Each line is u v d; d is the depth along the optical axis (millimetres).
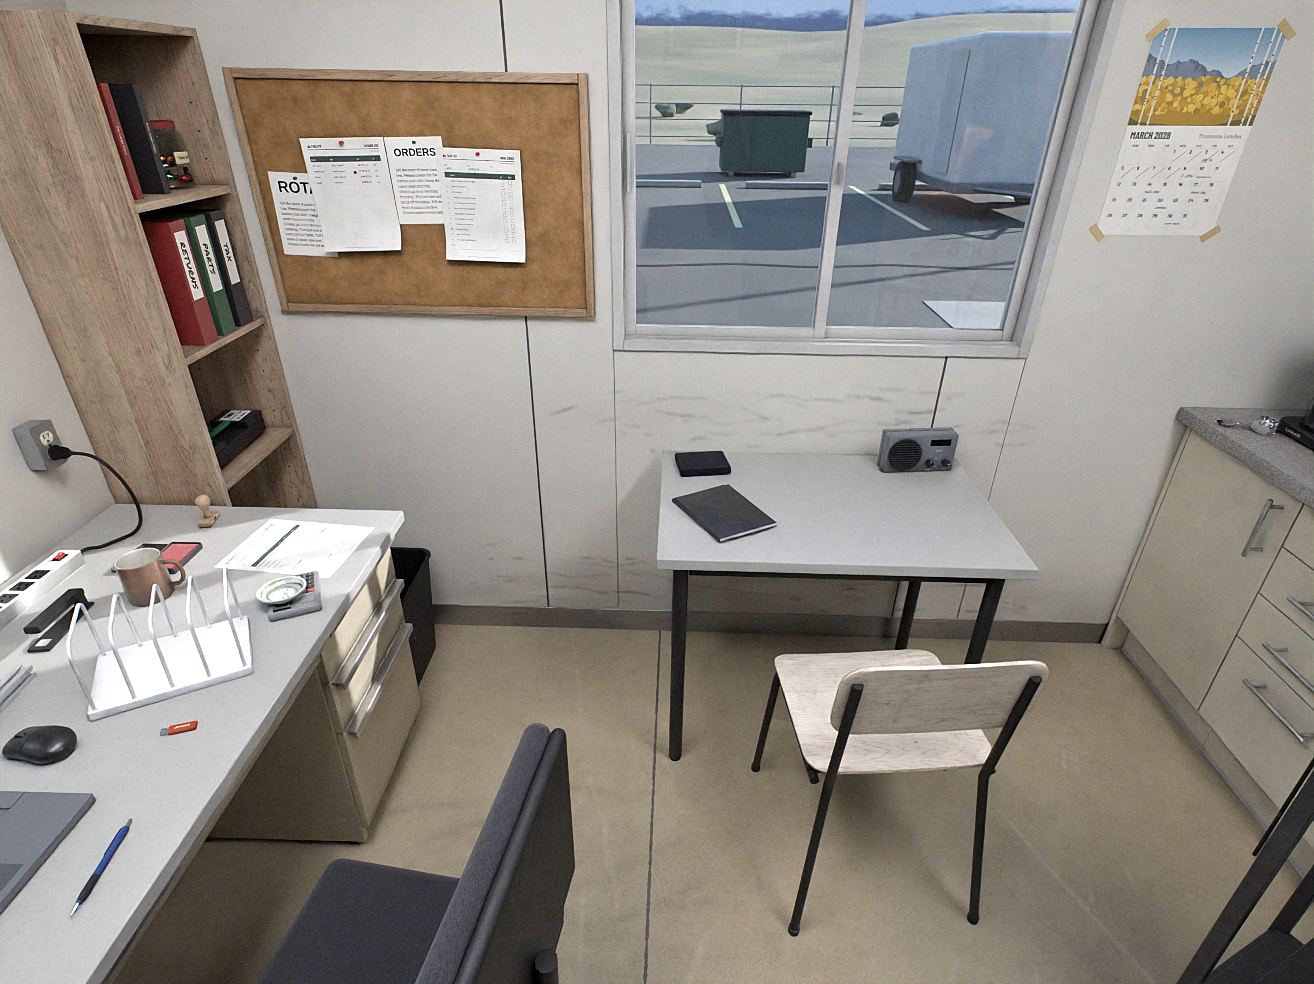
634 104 1841
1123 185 1875
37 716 1267
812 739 1617
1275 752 1841
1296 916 1465
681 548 1765
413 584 2225
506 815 905
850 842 1896
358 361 2172
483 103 1815
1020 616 2551
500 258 1979
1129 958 1655
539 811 928
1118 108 1794
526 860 889
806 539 1807
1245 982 1409
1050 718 2281
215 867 1821
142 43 1772
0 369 1607
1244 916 1208
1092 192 1886
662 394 2192
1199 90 1770
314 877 1799
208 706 1289
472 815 1954
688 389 2182
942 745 1611
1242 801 2022
